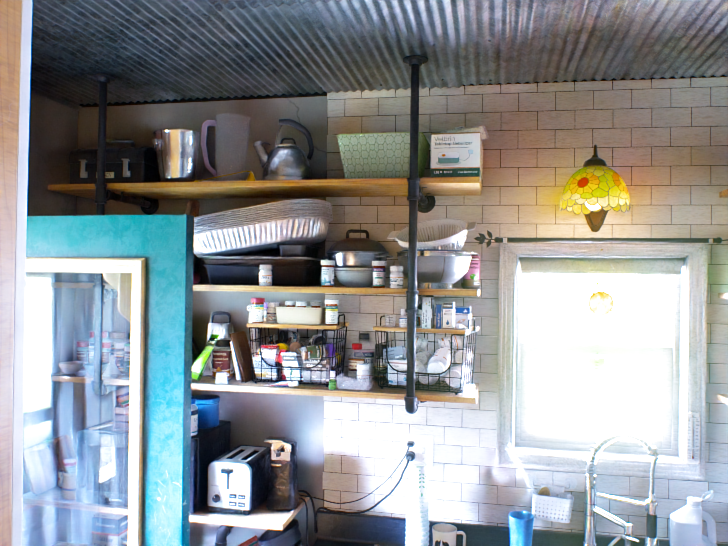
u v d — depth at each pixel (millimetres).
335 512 2326
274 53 1952
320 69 2101
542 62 2004
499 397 2212
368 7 1610
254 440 2411
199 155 2278
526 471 2210
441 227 2277
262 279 2104
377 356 2104
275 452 2183
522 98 2226
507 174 2234
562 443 2244
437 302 2278
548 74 2124
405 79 2204
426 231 2288
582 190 1937
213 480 2138
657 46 1844
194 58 2022
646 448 1978
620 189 1927
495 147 2243
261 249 2251
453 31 1769
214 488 2136
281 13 1662
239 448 2315
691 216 2113
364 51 1928
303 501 2275
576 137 2189
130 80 2244
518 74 2131
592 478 2079
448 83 2219
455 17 1669
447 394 2008
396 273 2018
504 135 2237
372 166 2076
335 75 2164
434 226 2227
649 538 1965
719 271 2095
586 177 1946
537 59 1965
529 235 2217
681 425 2135
